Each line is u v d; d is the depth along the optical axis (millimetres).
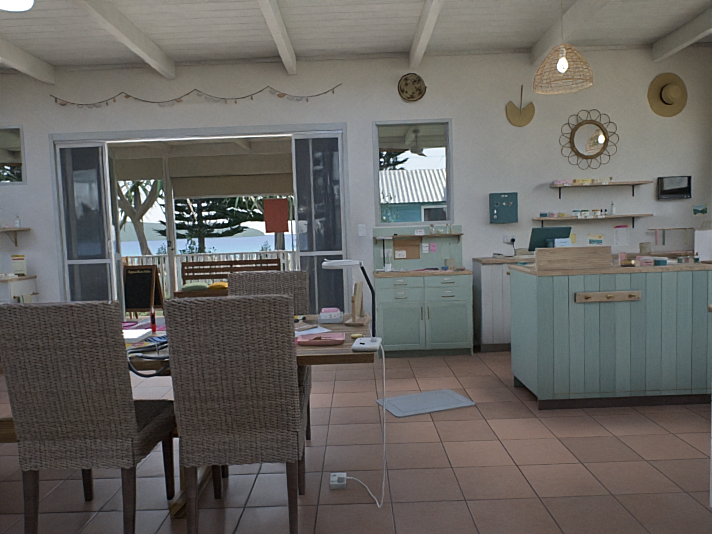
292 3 4028
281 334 1947
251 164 8041
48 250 5417
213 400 1996
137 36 4355
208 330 1923
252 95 5300
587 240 5389
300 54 5196
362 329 2531
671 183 5300
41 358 1953
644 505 2276
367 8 4169
